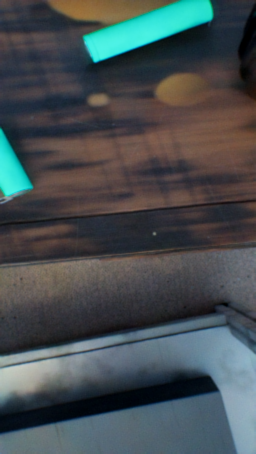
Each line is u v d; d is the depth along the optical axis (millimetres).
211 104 207
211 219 205
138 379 905
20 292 1063
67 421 803
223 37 208
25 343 1058
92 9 208
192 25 198
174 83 207
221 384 903
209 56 208
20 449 802
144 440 801
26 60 208
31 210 206
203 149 206
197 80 207
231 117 207
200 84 207
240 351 905
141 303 1059
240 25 208
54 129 207
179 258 1062
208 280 1060
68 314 1060
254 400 901
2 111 208
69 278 1063
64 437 802
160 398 821
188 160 206
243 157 206
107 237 205
